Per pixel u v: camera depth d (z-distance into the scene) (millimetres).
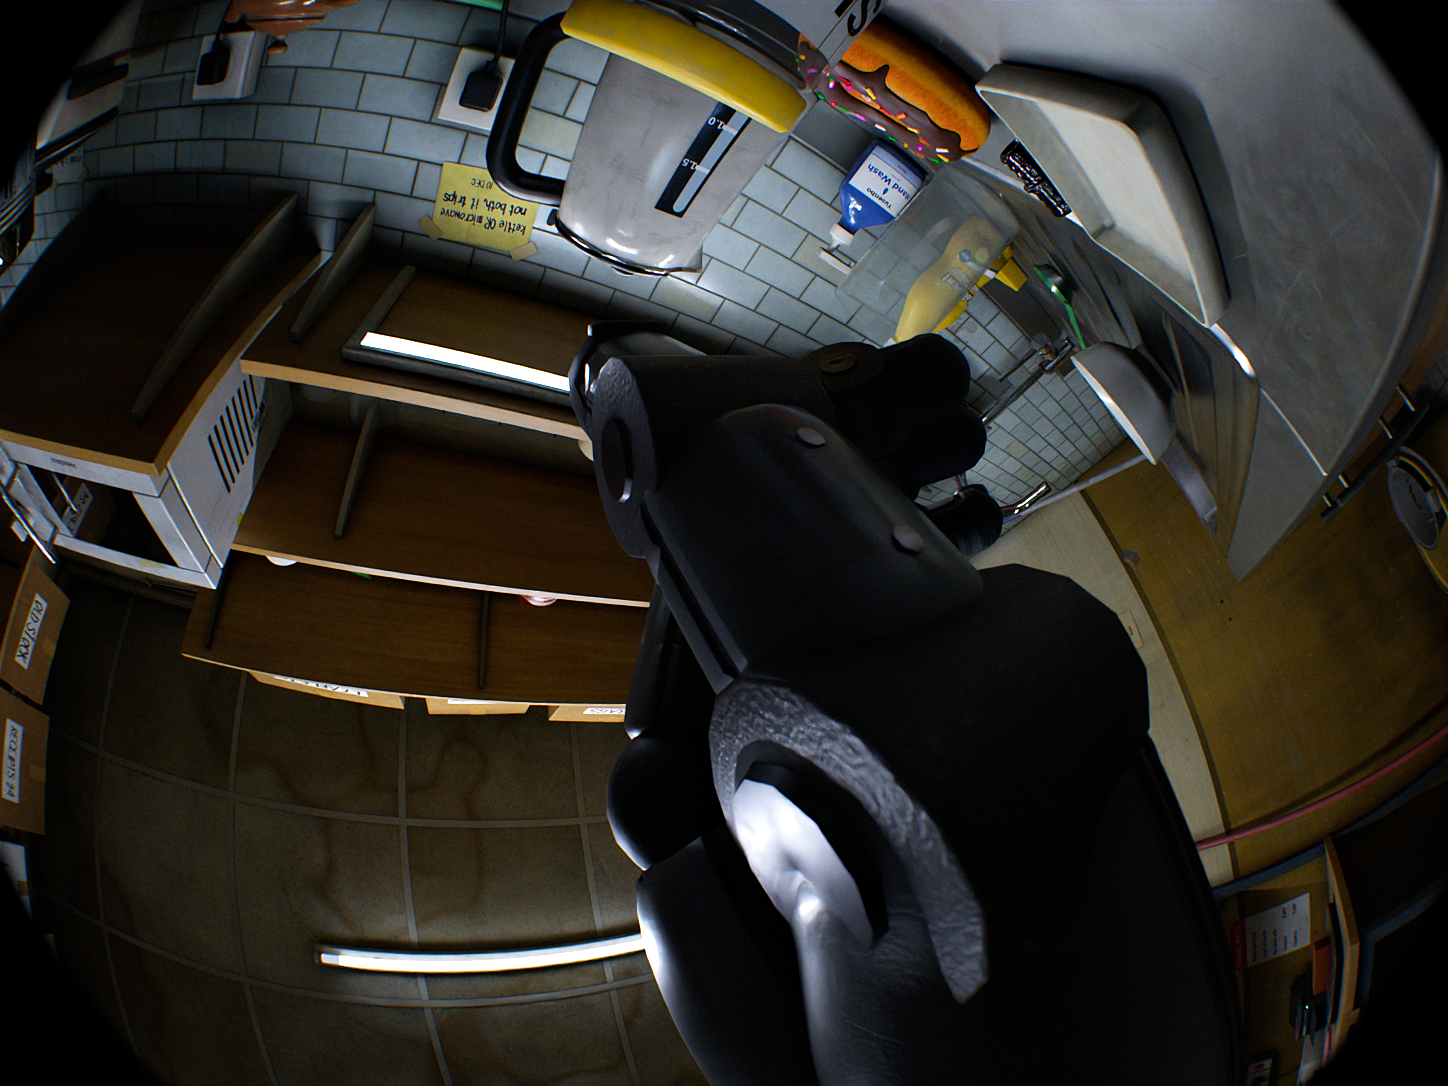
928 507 100
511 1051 684
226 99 148
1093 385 352
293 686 792
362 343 328
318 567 852
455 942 852
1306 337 56
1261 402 113
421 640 928
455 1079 526
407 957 720
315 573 840
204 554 306
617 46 71
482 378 400
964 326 713
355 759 1016
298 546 479
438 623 975
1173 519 970
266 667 660
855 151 438
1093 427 1042
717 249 545
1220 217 63
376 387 346
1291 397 84
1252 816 549
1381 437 357
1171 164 58
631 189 256
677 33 68
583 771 1417
